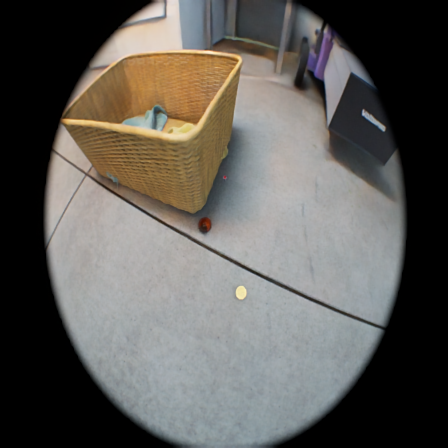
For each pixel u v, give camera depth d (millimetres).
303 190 522
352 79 341
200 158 323
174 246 435
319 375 303
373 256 426
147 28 745
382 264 413
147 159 331
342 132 475
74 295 355
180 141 256
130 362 309
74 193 507
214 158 443
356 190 536
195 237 447
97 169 499
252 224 466
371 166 605
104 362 298
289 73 932
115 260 410
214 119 329
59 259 393
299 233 458
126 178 455
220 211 481
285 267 417
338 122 460
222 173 539
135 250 425
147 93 599
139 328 345
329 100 521
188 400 286
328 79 574
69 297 350
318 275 407
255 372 316
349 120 431
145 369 306
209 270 412
